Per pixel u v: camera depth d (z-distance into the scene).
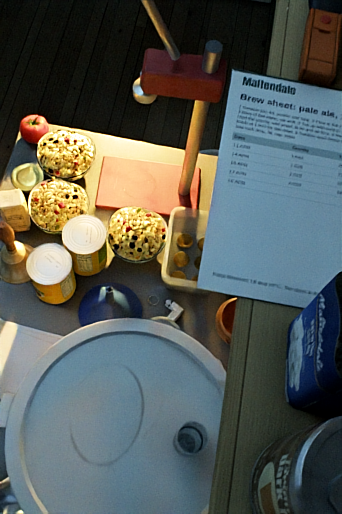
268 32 2.503
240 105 0.677
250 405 0.540
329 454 0.381
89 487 0.655
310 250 0.608
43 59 2.348
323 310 0.456
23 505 0.638
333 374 0.422
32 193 1.048
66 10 2.463
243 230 0.611
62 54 2.366
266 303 0.582
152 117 2.275
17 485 0.646
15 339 0.986
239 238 0.607
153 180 1.123
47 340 0.990
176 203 1.107
